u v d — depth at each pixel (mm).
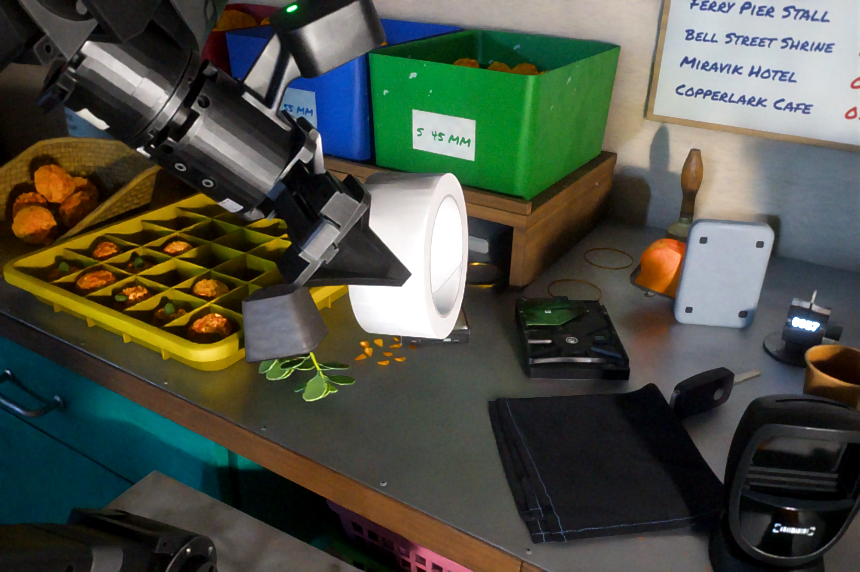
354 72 948
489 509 579
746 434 479
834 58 902
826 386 659
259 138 362
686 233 950
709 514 568
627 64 1051
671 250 831
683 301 837
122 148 1122
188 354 698
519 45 1108
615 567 530
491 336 816
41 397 884
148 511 618
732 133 1011
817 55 911
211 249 929
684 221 955
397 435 658
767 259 803
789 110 950
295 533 866
